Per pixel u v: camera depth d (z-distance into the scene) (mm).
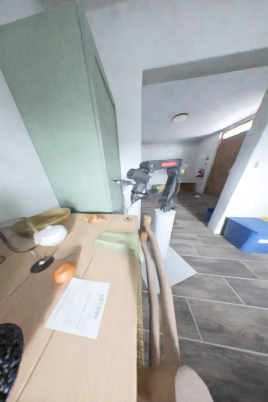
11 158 429
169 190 558
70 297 203
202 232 1246
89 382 120
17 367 110
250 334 471
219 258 876
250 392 349
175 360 112
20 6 464
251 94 1289
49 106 431
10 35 349
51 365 131
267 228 820
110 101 640
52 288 220
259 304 573
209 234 1203
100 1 553
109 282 228
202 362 407
